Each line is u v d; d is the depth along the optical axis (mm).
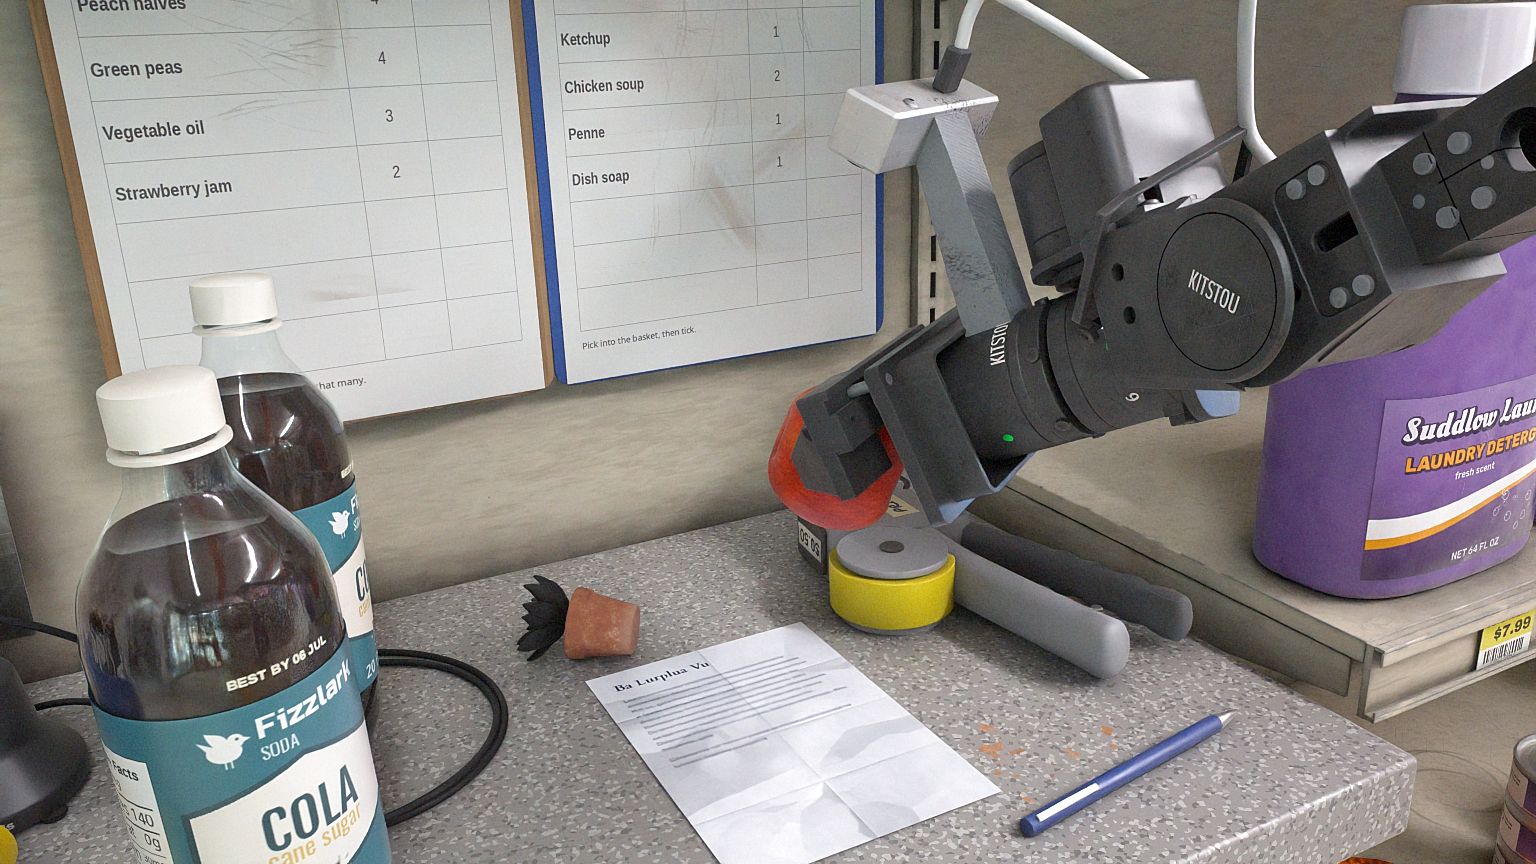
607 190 696
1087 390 451
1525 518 641
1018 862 477
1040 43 833
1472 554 622
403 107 633
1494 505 619
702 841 495
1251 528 700
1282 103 954
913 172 812
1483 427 595
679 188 716
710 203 728
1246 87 415
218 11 582
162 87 580
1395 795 533
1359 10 965
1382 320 342
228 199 607
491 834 504
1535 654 629
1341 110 987
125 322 600
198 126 592
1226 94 925
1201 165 435
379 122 630
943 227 483
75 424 622
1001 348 474
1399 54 588
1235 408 454
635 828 505
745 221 742
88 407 622
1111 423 461
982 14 805
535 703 600
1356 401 578
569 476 758
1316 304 348
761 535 786
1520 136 320
